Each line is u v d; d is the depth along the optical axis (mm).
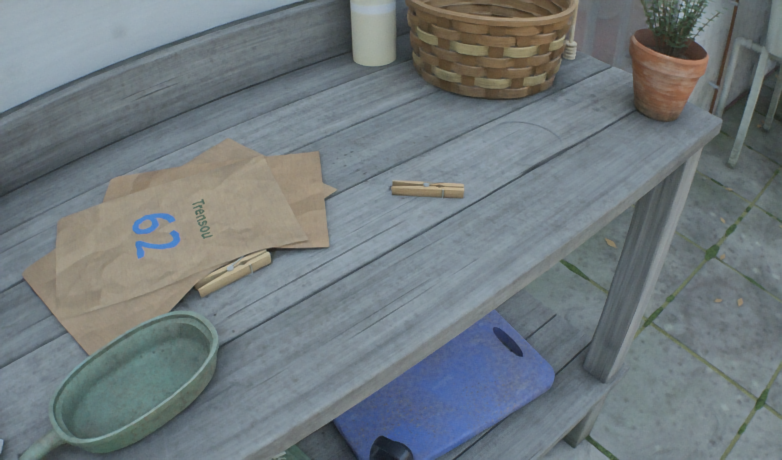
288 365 441
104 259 523
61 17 602
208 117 734
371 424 993
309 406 413
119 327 463
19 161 613
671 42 665
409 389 1049
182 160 658
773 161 2148
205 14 733
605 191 604
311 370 437
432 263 525
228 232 551
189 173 630
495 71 724
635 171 633
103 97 654
